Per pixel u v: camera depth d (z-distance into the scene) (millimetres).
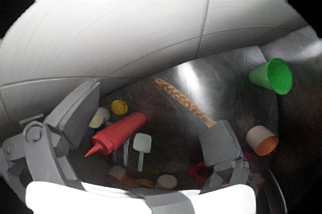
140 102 308
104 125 371
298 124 128
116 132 192
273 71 152
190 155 325
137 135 327
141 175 424
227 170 55
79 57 88
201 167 274
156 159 363
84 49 79
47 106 169
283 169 162
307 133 86
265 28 91
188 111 284
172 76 266
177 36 124
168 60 248
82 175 566
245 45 235
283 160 181
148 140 324
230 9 55
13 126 92
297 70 92
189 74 255
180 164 347
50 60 60
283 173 152
